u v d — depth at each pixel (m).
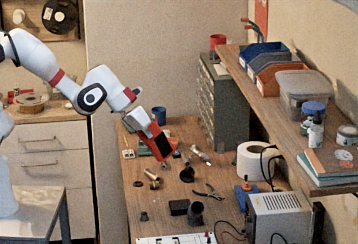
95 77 2.279
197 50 3.100
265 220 2.087
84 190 3.573
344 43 1.900
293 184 2.519
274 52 2.268
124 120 2.334
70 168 3.508
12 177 3.479
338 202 2.036
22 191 2.656
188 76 3.146
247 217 2.110
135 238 2.225
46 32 3.573
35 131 3.394
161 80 3.134
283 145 1.736
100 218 3.386
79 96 2.257
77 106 2.287
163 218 2.342
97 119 3.165
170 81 3.143
